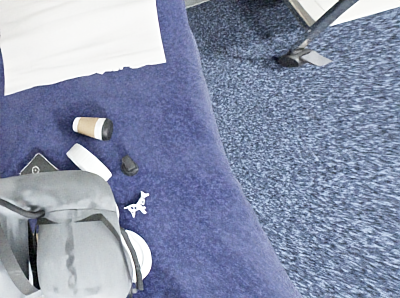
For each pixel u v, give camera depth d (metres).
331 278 1.077
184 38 0.886
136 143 0.820
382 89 1.229
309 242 1.108
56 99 0.991
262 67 1.366
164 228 0.710
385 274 1.067
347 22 1.347
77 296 0.222
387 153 1.157
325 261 1.089
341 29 1.342
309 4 1.218
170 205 0.724
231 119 1.322
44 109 0.993
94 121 0.835
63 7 1.021
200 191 0.709
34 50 1.084
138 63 0.915
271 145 1.234
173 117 0.807
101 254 0.228
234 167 1.245
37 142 0.952
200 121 0.769
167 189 0.740
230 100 1.356
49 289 0.234
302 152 1.200
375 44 1.292
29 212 0.265
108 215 0.255
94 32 0.996
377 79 1.244
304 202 1.145
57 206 0.260
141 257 0.643
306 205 1.141
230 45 1.459
